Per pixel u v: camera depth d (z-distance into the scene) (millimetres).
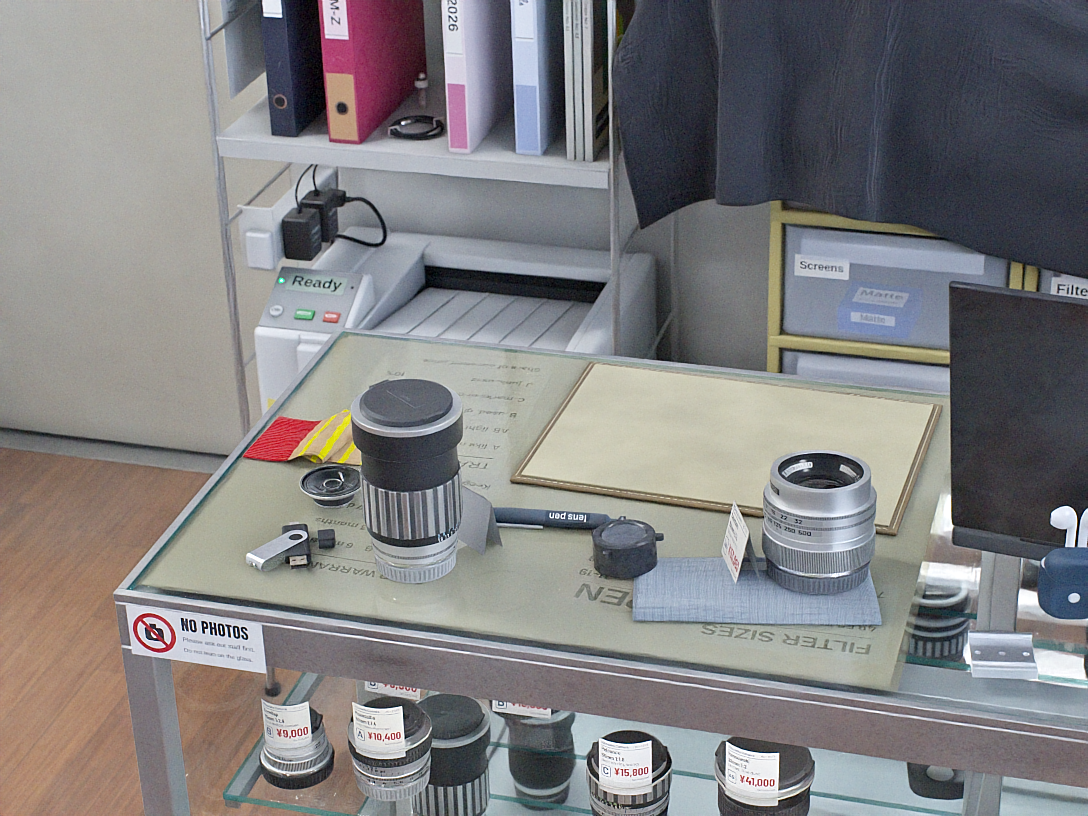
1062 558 1484
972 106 2359
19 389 3710
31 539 3446
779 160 2448
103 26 3344
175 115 3381
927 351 2528
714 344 3006
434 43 2917
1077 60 2335
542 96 2569
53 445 3709
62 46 3381
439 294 2962
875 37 2347
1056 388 1468
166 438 3671
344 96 2611
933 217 2416
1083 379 1454
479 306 2910
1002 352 1463
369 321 2807
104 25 3343
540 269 2939
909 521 1644
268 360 2790
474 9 2556
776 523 1537
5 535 3459
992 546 1593
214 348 3560
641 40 2427
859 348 2549
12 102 3452
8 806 2856
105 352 3624
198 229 3464
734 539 1578
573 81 2530
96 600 3286
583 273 2924
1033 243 2402
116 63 3368
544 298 2962
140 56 3350
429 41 2918
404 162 2615
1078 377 1454
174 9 3297
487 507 1604
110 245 3524
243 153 2671
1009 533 1577
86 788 2885
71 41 3372
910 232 2466
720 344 3004
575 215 2975
